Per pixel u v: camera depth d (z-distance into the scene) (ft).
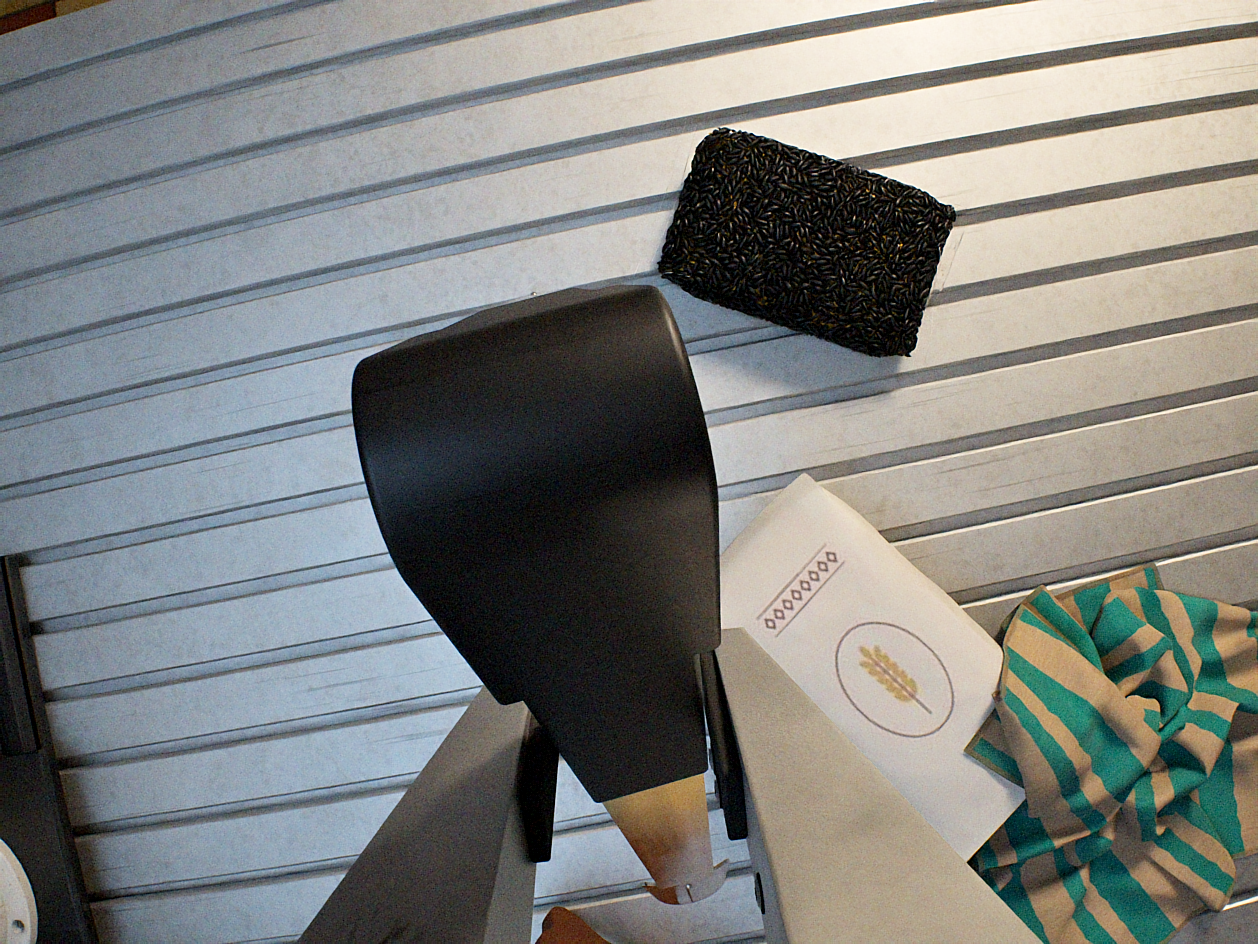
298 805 1.968
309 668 1.964
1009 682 1.667
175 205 1.996
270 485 1.975
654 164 1.967
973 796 1.684
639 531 0.208
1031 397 1.934
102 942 1.965
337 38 1.994
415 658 1.958
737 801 0.318
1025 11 1.952
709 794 1.939
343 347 2.017
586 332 0.200
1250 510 1.915
